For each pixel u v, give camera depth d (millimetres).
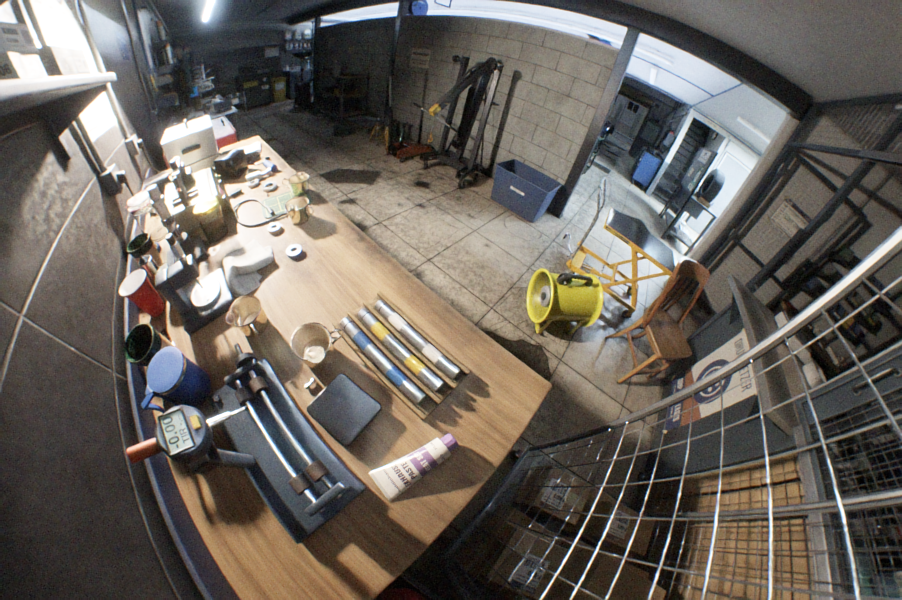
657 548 503
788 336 180
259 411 309
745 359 247
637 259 1940
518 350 1545
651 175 4729
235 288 457
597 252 2531
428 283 1792
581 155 2322
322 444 308
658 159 4430
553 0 1528
